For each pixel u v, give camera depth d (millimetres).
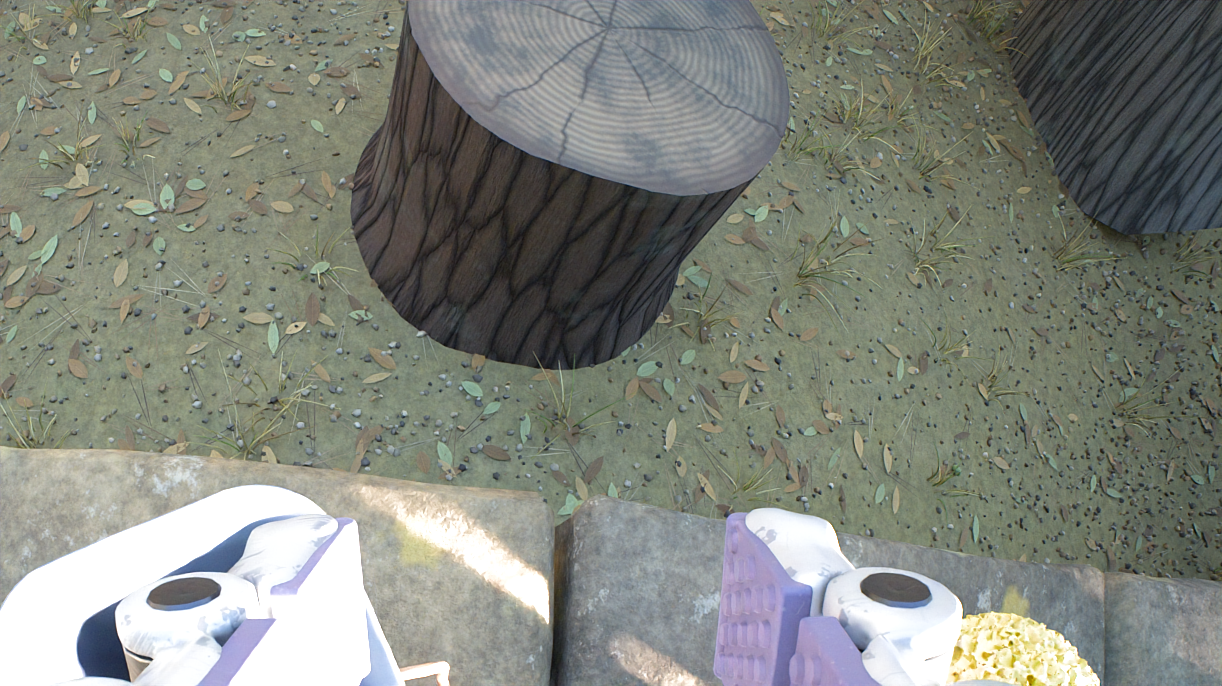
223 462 435
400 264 1136
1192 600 442
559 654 456
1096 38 1180
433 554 425
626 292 1012
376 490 428
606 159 752
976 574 437
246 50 1177
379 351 1184
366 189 1163
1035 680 325
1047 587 438
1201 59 1070
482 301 1083
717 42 784
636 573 427
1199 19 1060
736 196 803
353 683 107
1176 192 1186
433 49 762
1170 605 441
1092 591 439
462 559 425
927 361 1224
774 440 1194
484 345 1170
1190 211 1207
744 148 764
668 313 1212
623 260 912
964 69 1332
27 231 1193
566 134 754
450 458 1170
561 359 1173
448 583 423
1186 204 1199
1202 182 1168
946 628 61
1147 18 1110
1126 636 442
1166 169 1162
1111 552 1203
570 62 767
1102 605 438
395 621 420
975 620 378
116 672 363
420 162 917
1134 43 1137
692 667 422
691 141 761
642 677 421
